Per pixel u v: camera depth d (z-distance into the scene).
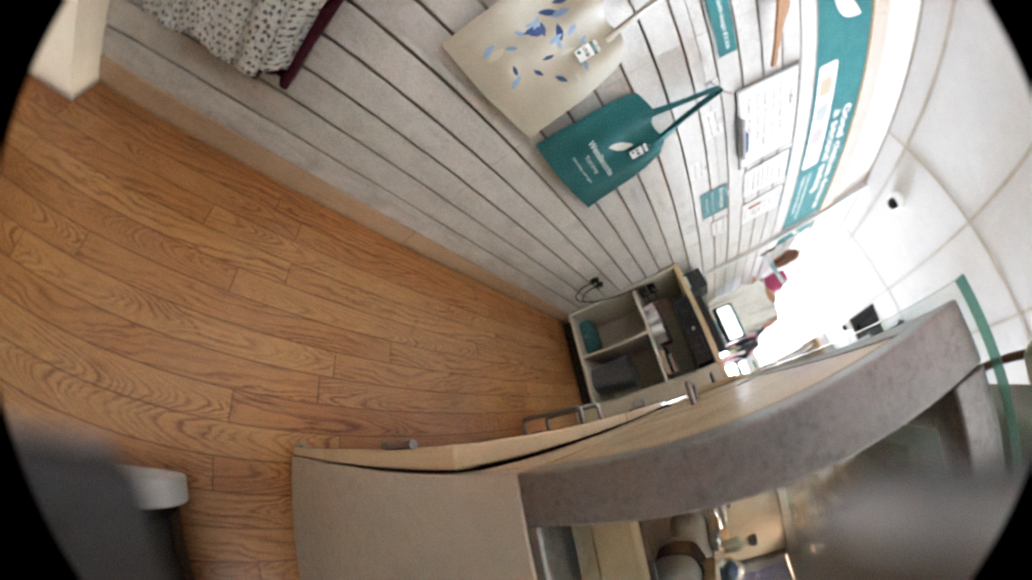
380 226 0.939
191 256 0.387
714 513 0.370
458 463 0.154
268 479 0.358
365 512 0.187
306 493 0.289
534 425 1.211
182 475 0.183
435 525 0.139
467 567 0.114
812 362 0.159
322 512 0.240
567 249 1.289
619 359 1.697
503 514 0.119
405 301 0.949
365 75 0.510
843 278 1.843
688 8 0.452
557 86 0.597
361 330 0.750
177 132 0.370
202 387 0.328
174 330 0.312
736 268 1.886
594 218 1.133
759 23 0.455
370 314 0.802
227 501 0.261
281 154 0.599
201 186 0.436
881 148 0.839
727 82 0.636
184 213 0.384
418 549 0.138
